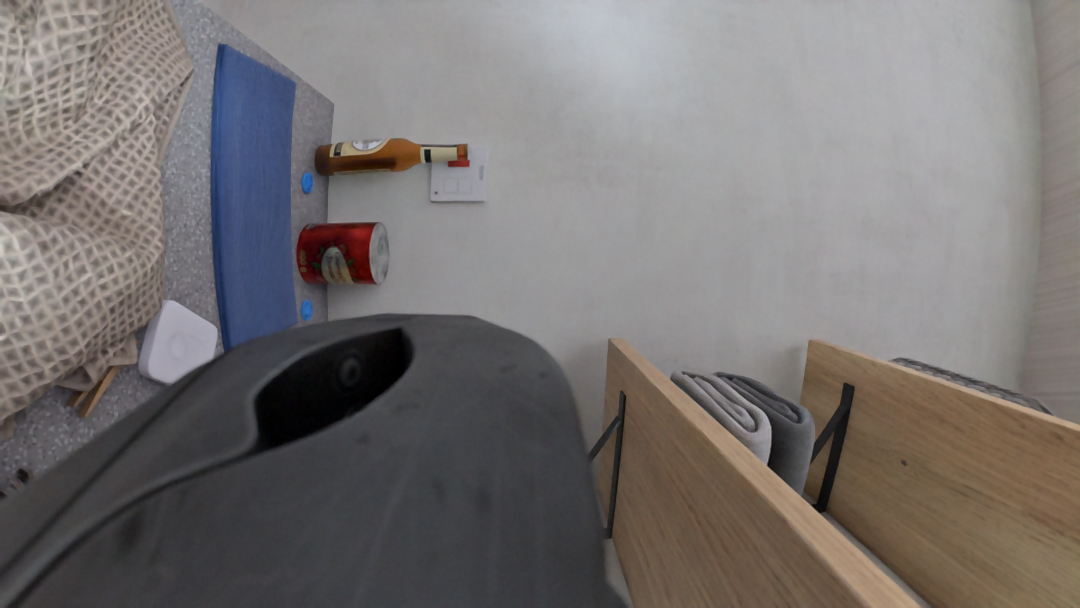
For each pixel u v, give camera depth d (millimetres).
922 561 348
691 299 650
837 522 519
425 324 95
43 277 143
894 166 633
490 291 637
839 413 537
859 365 515
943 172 638
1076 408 566
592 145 615
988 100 619
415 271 629
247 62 347
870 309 666
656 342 657
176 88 262
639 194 627
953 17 593
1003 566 250
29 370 142
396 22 576
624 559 458
